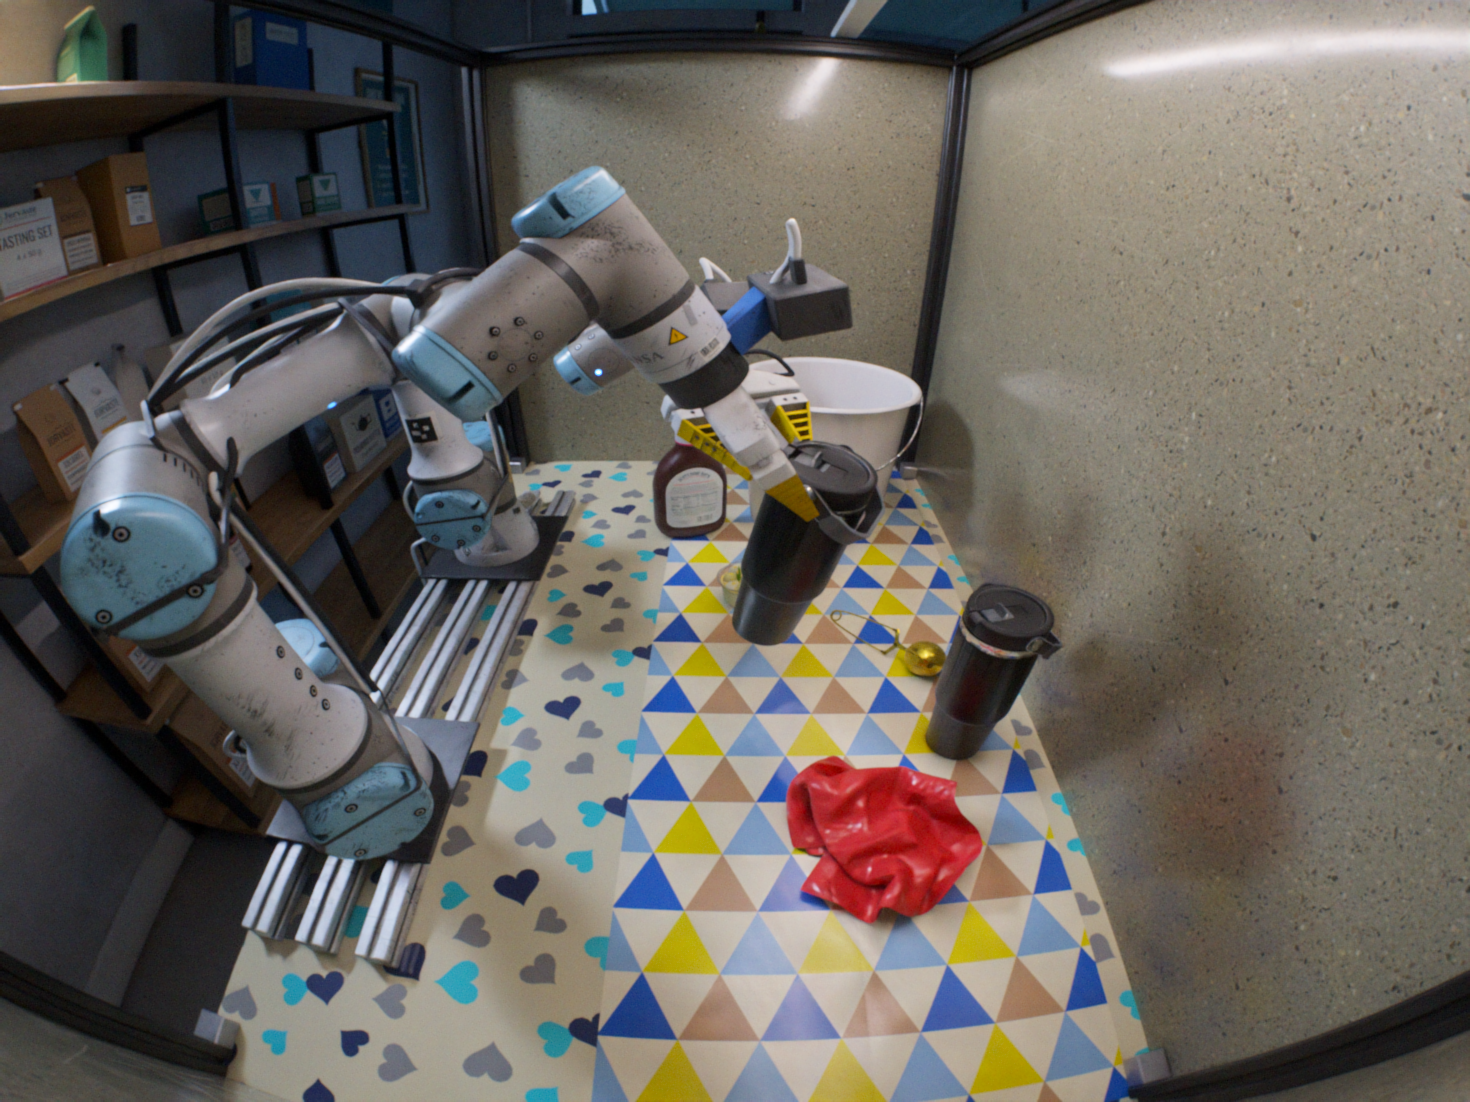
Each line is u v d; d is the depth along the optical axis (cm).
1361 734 25.0
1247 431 35.3
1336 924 23.0
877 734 66.6
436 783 54.8
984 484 85.1
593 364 60.5
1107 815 50.2
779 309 34.4
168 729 85.3
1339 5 15.8
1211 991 31.2
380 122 170.4
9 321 62.5
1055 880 50.5
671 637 79.5
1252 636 35.0
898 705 70.3
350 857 35.1
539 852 53.0
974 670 53.7
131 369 87.9
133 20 57.2
